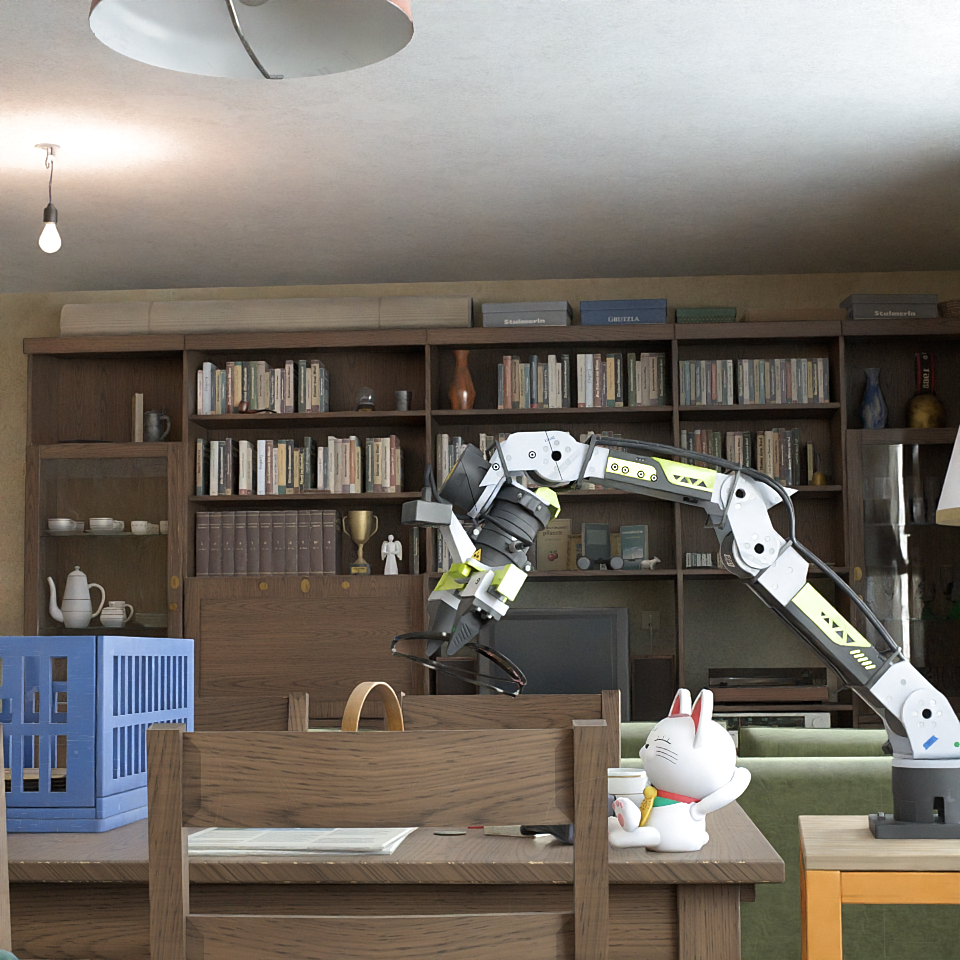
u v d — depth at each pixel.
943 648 6.974
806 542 7.047
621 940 1.934
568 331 6.828
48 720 2.253
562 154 5.424
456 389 6.984
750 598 7.055
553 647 6.608
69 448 6.929
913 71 4.671
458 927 1.585
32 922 1.980
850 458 6.714
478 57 4.538
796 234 6.481
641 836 1.953
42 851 2.020
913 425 6.864
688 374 6.929
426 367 6.877
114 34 2.505
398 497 6.863
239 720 3.109
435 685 6.877
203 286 7.289
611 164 5.539
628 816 1.944
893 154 5.450
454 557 2.034
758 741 4.007
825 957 1.875
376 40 2.572
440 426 7.190
